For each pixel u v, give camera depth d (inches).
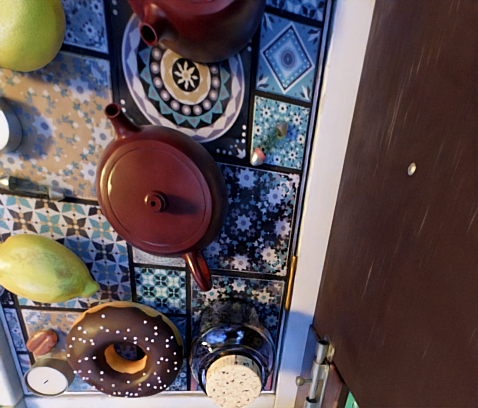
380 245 7.86
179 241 9.21
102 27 8.23
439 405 5.55
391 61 7.71
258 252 11.92
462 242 5.18
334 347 10.66
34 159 9.24
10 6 6.52
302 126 10.23
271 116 9.92
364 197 8.88
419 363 6.15
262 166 10.59
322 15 9.01
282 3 8.71
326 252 12.28
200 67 9.01
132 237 8.92
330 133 10.48
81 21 8.10
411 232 6.59
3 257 8.65
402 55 7.23
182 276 11.78
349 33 9.32
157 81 8.96
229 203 10.89
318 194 11.34
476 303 4.84
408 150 6.83
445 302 5.51
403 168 6.99
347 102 10.15
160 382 12.03
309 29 9.09
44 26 7.01
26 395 13.13
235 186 10.68
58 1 7.12
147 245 9.10
